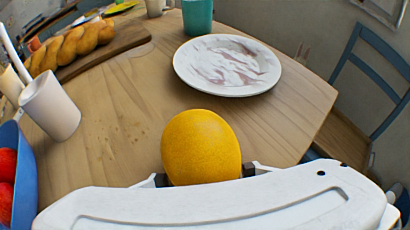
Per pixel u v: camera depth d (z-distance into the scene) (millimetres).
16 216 54
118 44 340
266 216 60
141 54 332
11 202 68
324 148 490
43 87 135
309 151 493
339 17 450
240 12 902
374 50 379
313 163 93
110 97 252
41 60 241
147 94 252
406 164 334
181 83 266
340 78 613
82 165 175
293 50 774
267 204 65
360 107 569
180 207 73
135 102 243
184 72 253
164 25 435
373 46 352
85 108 238
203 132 127
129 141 201
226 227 58
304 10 577
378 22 292
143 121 220
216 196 80
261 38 907
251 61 298
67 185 154
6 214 50
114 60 326
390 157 447
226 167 120
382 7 254
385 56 318
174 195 85
